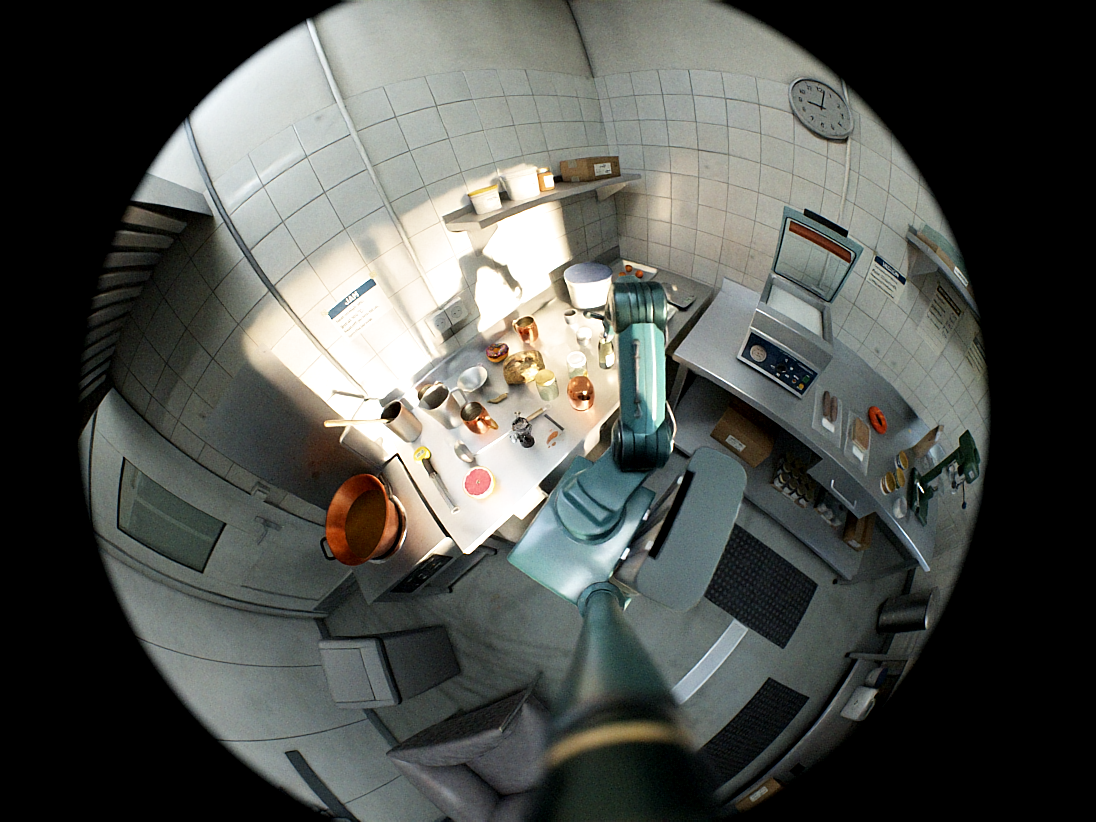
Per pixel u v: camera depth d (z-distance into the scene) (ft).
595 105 2.206
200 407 1.267
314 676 2.348
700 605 3.315
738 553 3.599
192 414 1.184
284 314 1.773
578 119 2.319
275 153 0.677
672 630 3.206
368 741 1.582
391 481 3.536
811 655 1.490
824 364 1.674
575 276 3.673
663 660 2.894
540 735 1.659
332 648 1.896
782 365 2.193
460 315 3.290
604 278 3.488
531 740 1.585
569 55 1.246
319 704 1.715
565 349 3.573
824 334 1.793
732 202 2.355
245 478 2.006
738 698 1.750
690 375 5.858
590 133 2.611
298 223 1.372
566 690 0.217
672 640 3.087
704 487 0.861
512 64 1.202
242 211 0.818
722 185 2.251
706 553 0.724
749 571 3.312
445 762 1.016
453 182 2.189
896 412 1.377
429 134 1.590
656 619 3.424
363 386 2.930
